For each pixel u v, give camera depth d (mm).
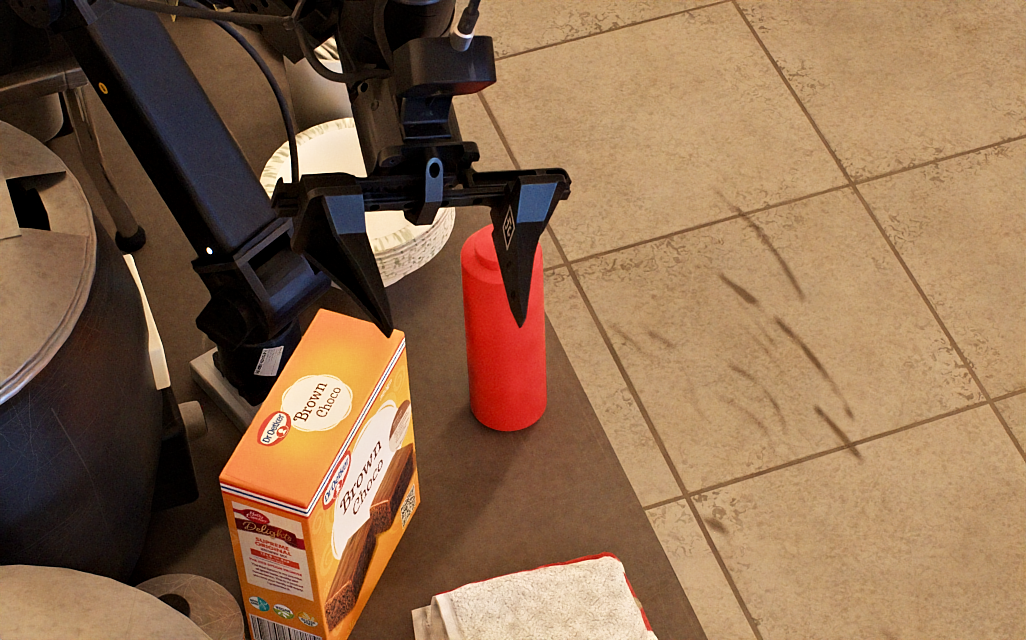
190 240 1661
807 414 2924
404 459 1640
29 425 1424
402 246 1771
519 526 1685
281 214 1326
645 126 3267
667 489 2853
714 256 3103
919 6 3422
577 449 1730
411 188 1352
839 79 3322
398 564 1666
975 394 2938
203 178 1623
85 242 1475
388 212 1846
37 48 1712
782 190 3180
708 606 2739
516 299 1335
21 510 1440
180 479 1623
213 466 1727
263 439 1510
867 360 2979
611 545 1672
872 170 3201
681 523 2819
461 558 1668
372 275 1308
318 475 1490
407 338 1805
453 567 1663
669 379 2966
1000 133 3244
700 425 2917
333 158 1853
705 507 2833
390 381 1568
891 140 3239
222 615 1511
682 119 3274
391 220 1840
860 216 3145
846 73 3330
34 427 1428
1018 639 2694
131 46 1594
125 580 1614
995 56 3348
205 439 1744
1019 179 3185
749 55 3358
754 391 2950
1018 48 3359
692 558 2784
